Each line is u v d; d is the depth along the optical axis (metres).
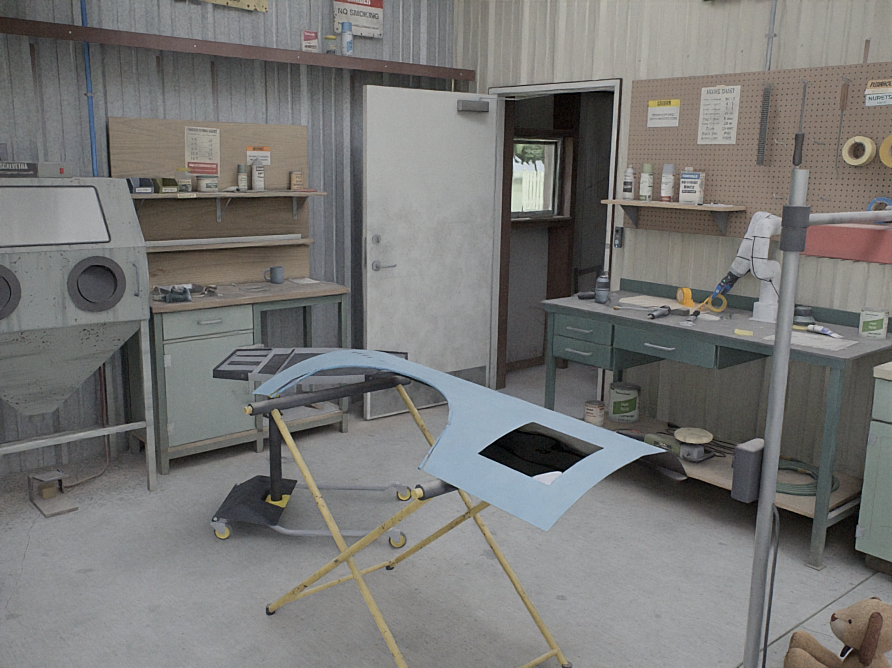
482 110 5.362
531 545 3.638
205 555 3.497
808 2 3.904
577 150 6.387
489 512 3.967
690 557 3.559
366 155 4.950
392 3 5.332
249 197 4.869
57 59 4.163
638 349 4.012
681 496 4.203
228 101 4.763
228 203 4.791
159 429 4.298
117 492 4.126
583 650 2.872
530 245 6.531
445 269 5.460
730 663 2.818
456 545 3.624
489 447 2.264
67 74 4.204
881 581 3.395
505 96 5.529
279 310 5.203
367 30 5.238
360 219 5.482
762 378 4.309
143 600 3.142
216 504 4.003
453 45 5.774
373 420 5.312
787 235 1.685
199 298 4.413
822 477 3.418
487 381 5.866
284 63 4.951
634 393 4.619
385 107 4.967
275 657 2.800
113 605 3.105
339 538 2.681
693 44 4.380
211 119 4.693
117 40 4.111
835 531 3.843
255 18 4.775
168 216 4.578
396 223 5.157
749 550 3.636
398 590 3.241
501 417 2.413
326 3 5.065
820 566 3.495
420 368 2.895
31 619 3.008
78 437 3.878
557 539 3.700
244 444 4.833
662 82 4.482
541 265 6.643
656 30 4.552
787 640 2.961
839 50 3.845
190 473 4.384
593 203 6.920
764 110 4.020
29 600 3.133
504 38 5.405
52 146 4.214
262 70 4.837
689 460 3.991
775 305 3.976
